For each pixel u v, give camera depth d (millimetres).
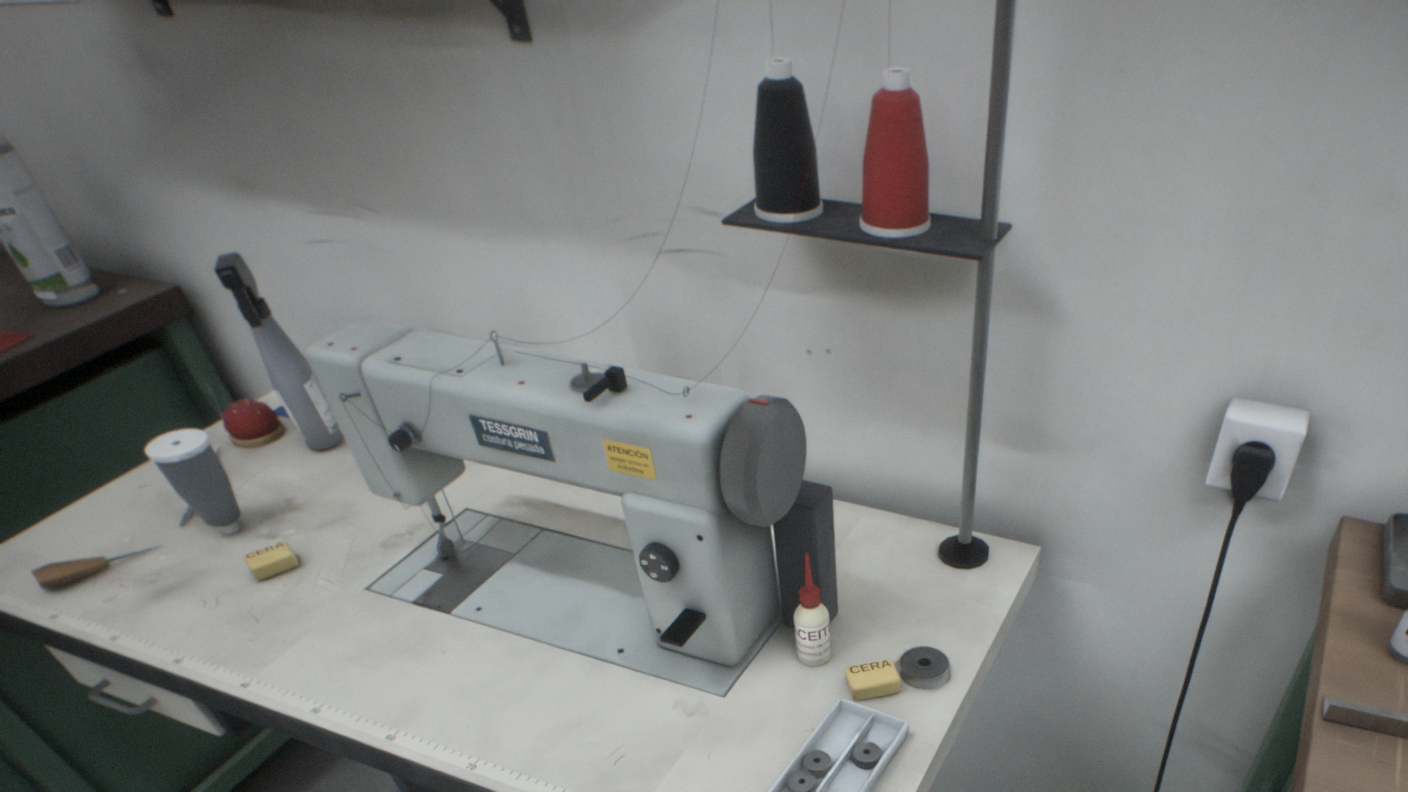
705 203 948
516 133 974
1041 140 789
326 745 907
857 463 1109
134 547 1090
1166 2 691
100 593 1031
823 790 816
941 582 1024
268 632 981
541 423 798
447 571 1050
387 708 901
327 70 1007
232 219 1220
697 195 945
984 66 766
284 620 994
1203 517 982
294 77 1030
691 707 897
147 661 952
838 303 971
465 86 958
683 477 778
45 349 1199
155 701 1020
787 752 857
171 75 1092
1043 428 981
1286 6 666
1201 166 757
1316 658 787
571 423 784
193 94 1100
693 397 779
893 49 783
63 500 1319
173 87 1104
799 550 888
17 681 1332
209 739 1640
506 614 996
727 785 831
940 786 1497
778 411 750
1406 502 885
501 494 1156
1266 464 850
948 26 756
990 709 1323
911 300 937
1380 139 699
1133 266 832
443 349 848
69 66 1141
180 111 1126
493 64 929
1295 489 920
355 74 998
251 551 1081
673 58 858
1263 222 768
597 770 844
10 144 1282
